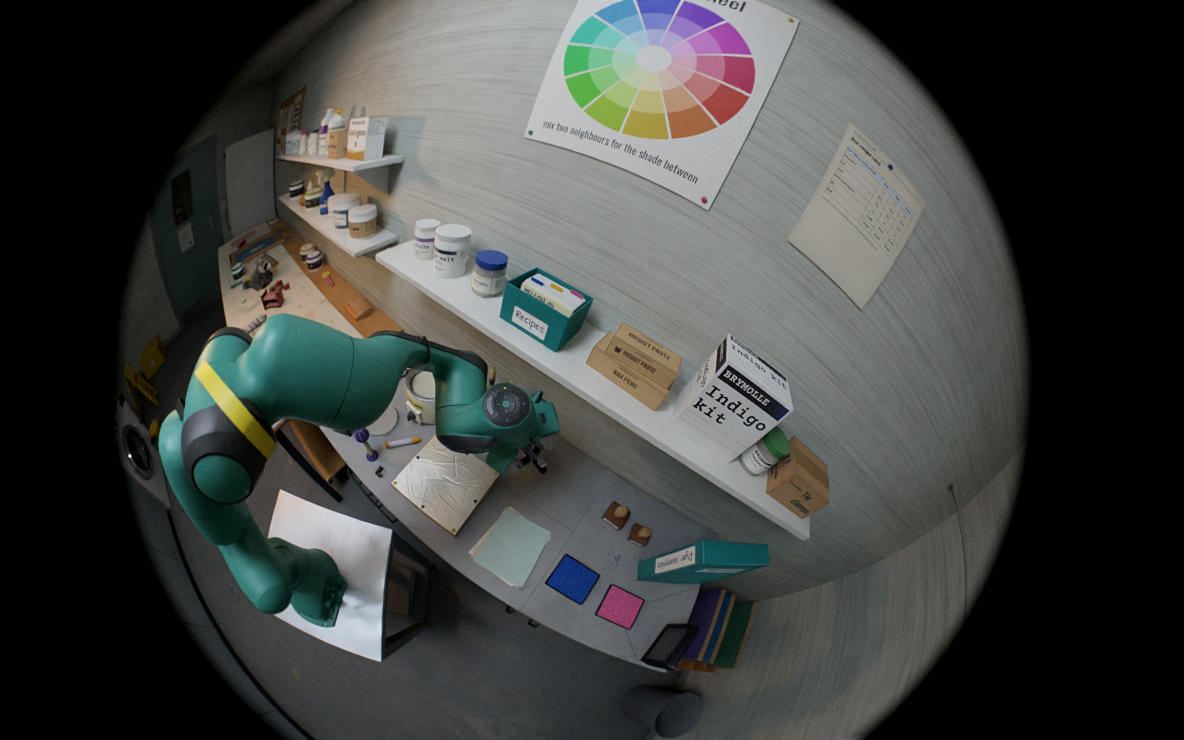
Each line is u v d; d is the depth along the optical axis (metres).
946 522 0.289
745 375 0.426
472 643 1.038
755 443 0.525
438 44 0.342
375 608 0.453
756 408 0.447
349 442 0.734
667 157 0.403
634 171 0.447
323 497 1.218
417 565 1.124
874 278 0.308
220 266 0.886
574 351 0.616
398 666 0.786
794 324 0.459
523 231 0.637
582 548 0.781
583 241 0.588
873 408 0.421
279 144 0.891
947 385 0.253
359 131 0.479
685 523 0.927
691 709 0.726
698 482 0.826
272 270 1.074
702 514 0.904
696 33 0.201
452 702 0.741
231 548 0.158
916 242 0.207
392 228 0.839
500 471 0.602
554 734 0.722
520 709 0.816
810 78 0.160
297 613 0.321
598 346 0.570
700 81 0.276
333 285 1.174
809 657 0.531
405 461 0.776
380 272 1.023
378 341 0.307
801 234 0.360
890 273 0.281
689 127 0.348
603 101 0.375
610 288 0.624
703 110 0.314
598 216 0.539
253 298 0.903
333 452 1.238
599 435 0.917
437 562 1.284
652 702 0.779
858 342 0.389
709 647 0.887
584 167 0.485
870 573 0.569
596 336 0.674
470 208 0.659
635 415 0.553
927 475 0.349
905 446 0.387
